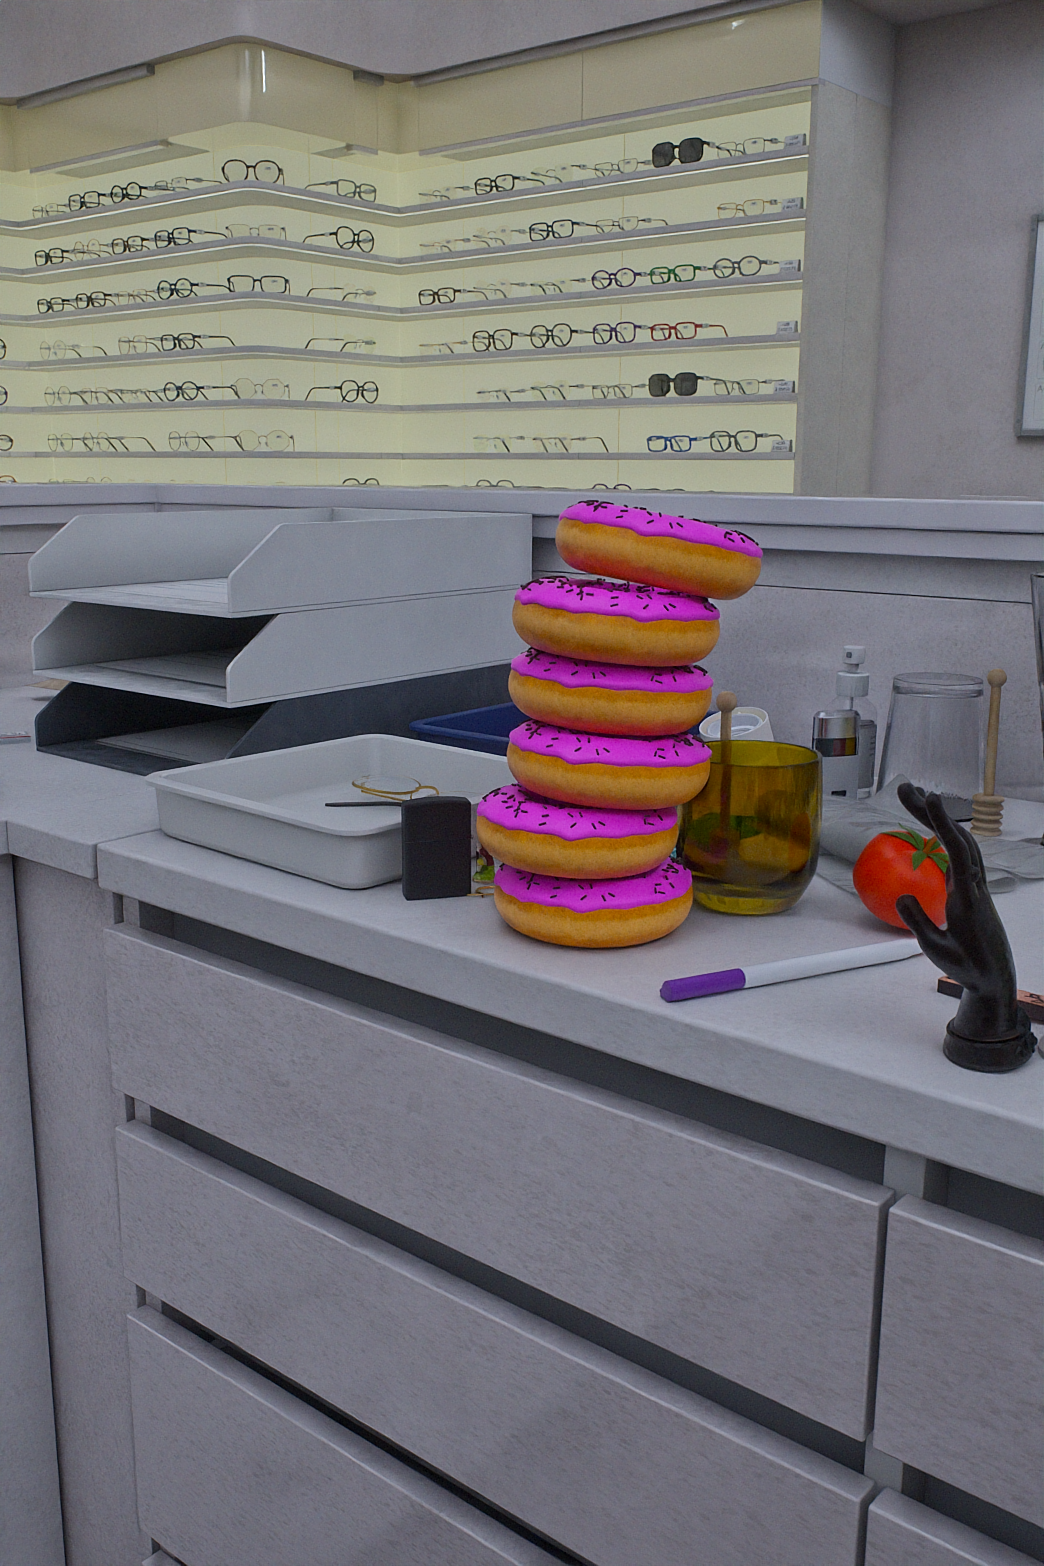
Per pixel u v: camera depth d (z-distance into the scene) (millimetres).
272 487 1492
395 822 810
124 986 917
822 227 2923
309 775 1020
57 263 3757
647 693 686
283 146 3473
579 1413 713
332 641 1097
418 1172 762
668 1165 650
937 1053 593
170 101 3358
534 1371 729
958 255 3036
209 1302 913
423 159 3614
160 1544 1006
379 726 1151
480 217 3634
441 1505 805
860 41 2933
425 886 796
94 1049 978
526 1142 706
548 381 3581
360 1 3349
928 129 3033
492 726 1186
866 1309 594
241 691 1035
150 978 896
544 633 684
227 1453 929
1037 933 746
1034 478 3011
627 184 3205
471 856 876
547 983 679
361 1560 853
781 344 3055
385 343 3841
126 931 916
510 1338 737
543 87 3250
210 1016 861
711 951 716
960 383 3079
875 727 1027
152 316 3745
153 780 910
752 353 3203
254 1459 910
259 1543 922
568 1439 721
